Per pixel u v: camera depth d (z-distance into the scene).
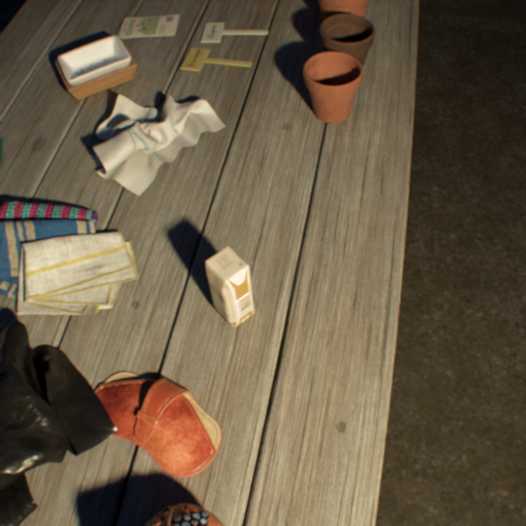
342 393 0.719
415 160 1.990
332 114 0.956
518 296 1.680
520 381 1.536
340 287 0.802
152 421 0.684
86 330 0.785
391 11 1.153
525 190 1.897
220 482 0.666
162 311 0.796
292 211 0.878
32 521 0.646
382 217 0.864
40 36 1.176
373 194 0.889
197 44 1.118
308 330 0.769
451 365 1.576
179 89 1.046
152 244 0.858
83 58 1.065
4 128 1.021
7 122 1.030
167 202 0.900
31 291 0.794
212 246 0.851
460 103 2.140
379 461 0.670
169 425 0.690
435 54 2.308
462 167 1.964
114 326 0.786
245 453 0.684
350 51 0.970
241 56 1.089
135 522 0.644
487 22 2.424
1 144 0.991
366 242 0.841
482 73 2.234
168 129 0.945
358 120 0.978
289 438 0.692
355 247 0.837
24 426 0.668
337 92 0.905
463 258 1.763
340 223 0.862
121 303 0.806
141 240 0.863
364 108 0.994
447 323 1.646
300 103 1.008
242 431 0.699
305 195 0.894
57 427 0.682
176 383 0.738
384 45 1.090
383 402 0.710
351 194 0.891
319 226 0.860
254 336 0.769
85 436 0.686
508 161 1.971
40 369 0.741
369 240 0.842
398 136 0.954
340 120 0.973
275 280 0.814
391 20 1.136
